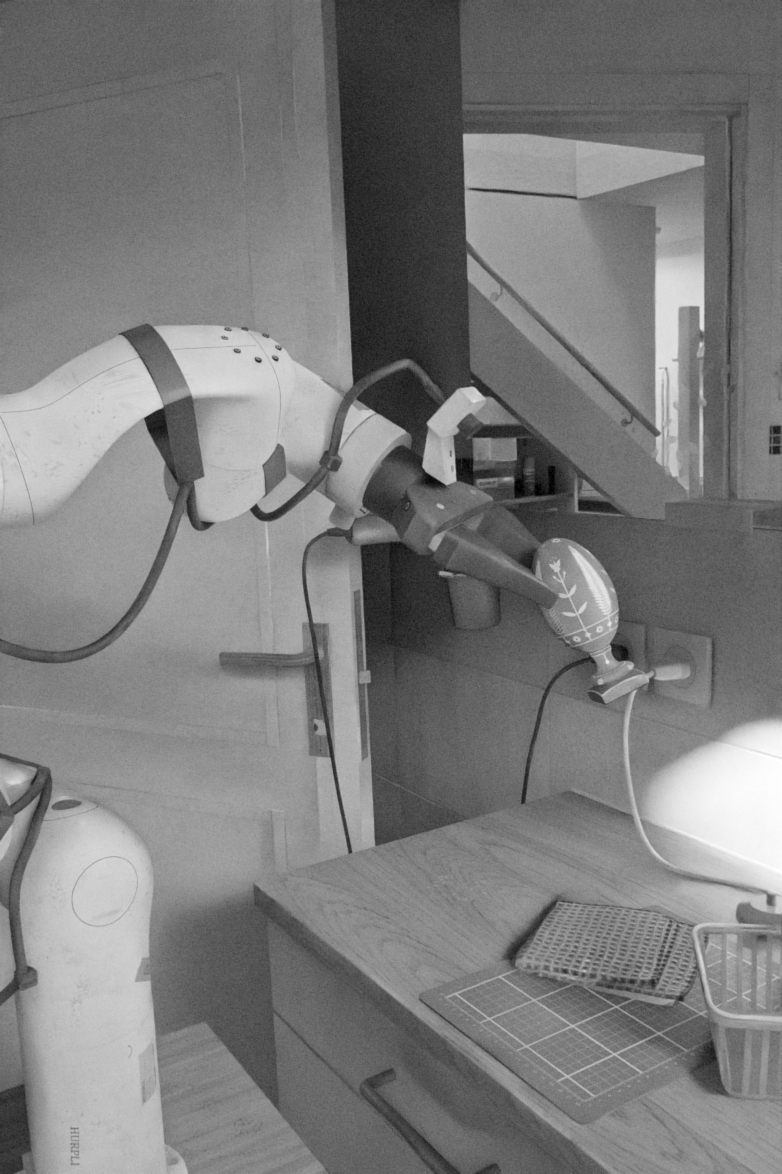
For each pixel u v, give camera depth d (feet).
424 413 5.514
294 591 5.141
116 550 5.554
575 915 3.545
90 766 5.873
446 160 5.102
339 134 4.787
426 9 5.091
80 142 5.236
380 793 6.333
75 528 5.644
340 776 5.203
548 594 2.477
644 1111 2.628
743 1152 2.471
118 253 5.249
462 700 5.494
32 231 5.446
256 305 4.974
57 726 5.928
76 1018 2.423
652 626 4.295
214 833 5.587
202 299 5.091
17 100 5.335
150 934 5.890
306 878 4.032
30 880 2.357
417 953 3.440
